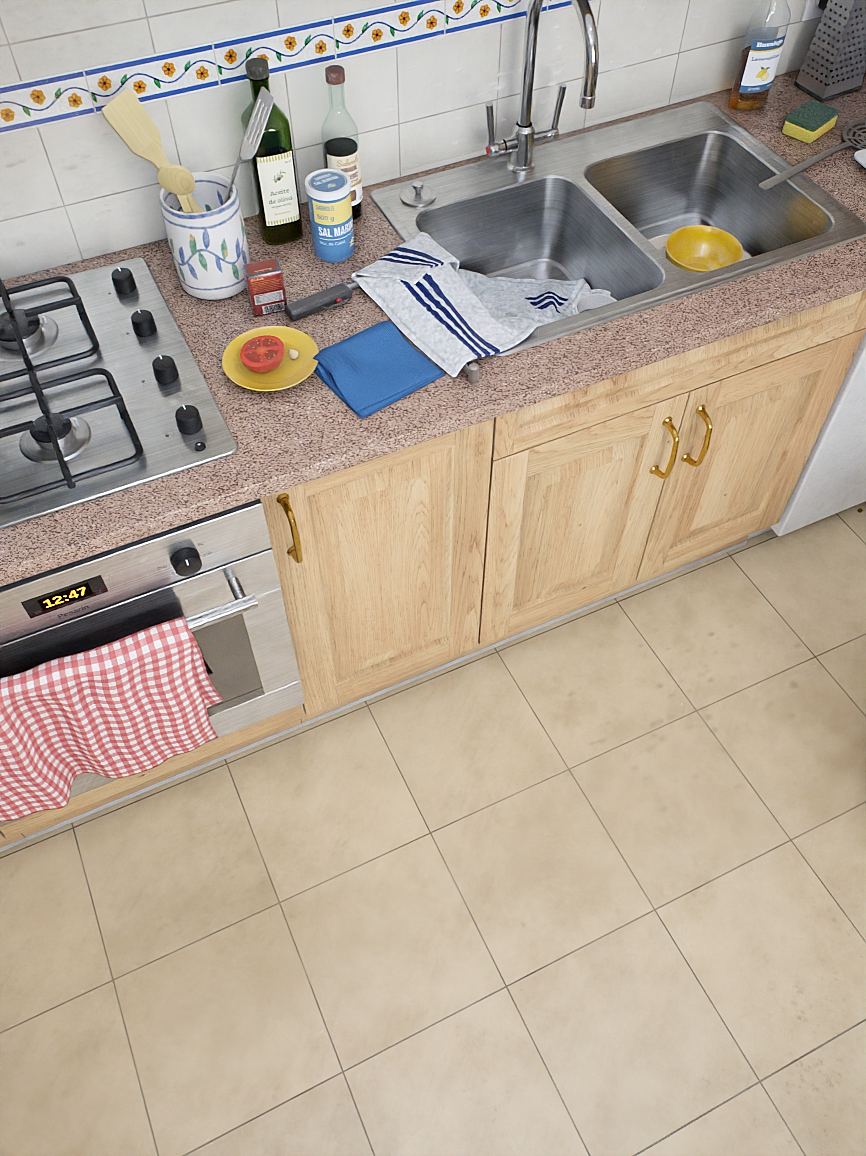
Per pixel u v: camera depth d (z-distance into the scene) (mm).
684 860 1949
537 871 1935
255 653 1651
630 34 1810
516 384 1473
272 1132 1665
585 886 1917
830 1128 1670
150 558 1363
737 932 1864
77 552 1295
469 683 2194
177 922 1876
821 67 1942
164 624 1412
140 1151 1650
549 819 2000
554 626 2288
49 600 1335
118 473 1355
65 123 1488
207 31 1481
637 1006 1785
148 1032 1760
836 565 2396
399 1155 1645
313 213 1591
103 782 1741
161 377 1454
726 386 1759
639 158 1877
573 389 1504
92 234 1636
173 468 1360
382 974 1818
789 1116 1680
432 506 1640
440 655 2034
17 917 1883
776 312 1590
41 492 1319
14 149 1484
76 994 1799
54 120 1478
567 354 1514
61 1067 1727
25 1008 1785
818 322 1751
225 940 1856
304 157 1701
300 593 1652
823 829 1988
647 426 1742
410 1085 1707
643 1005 1786
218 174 1529
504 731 2122
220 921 1877
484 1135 1662
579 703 2163
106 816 2005
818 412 1976
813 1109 1687
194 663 1539
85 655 1380
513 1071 1721
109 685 1411
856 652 2244
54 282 1596
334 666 1883
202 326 1554
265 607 1567
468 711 2151
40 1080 1715
